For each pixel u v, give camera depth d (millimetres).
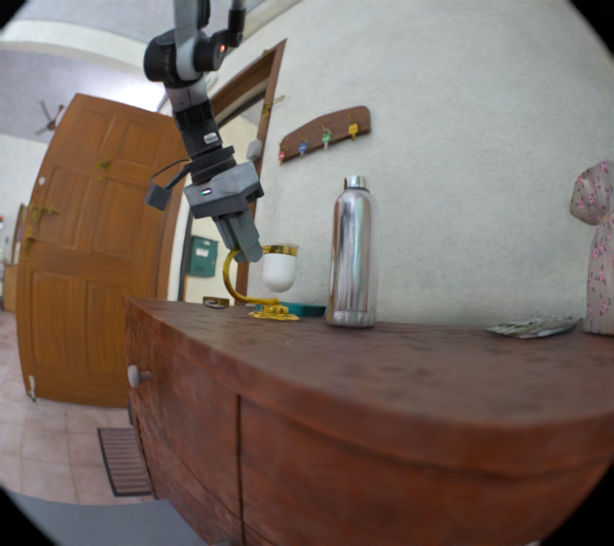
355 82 600
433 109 439
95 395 1048
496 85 324
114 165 1250
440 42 413
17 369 807
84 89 1677
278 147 776
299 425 107
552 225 261
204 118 261
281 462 109
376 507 68
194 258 2248
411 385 98
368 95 565
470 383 89
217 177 278
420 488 60
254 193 318
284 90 826
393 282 468
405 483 65
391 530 57
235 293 341
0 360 703
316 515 85
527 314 281
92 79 1577
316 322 385
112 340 1213
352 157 576
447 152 417
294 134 710
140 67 1426
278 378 111
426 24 437
